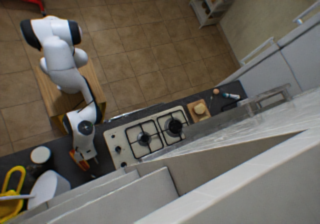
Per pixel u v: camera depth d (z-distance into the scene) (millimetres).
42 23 831
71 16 2416
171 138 1413
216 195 55
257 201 57
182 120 1477
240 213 54
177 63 2691
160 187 280
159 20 2789
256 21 2491
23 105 2013
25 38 828
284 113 224
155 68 2570
